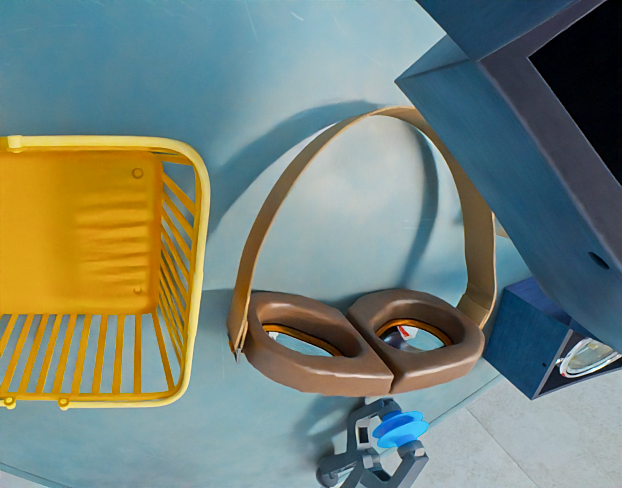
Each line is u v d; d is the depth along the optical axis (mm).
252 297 222
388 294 235
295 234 214
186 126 176
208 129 177
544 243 68
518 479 922
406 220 212
